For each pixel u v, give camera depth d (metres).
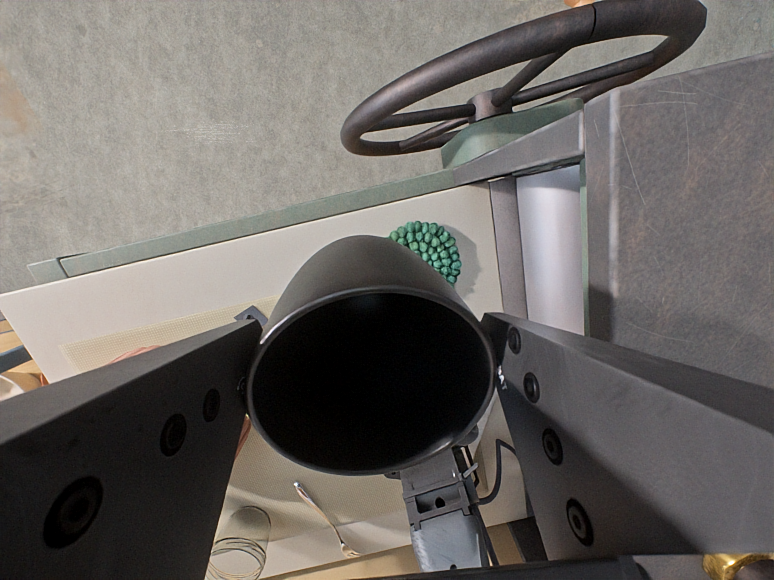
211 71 1.007
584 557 0.064
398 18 0.997
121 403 0.050
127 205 1.112
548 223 0.277
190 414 0.069
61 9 0.935
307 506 0.480
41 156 1.048
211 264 0.359
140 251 0.373
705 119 0.126
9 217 1.099
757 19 1.065
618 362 0.057
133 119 1.034
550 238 0.280
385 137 1.100
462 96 1.077
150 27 0.963
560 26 0.222
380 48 1.019
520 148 0.200
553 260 0.286
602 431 0.058
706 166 0.131
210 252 0.355
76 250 1.147
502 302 0.398
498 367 0.104
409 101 0.278
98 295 0.361
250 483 0.459
